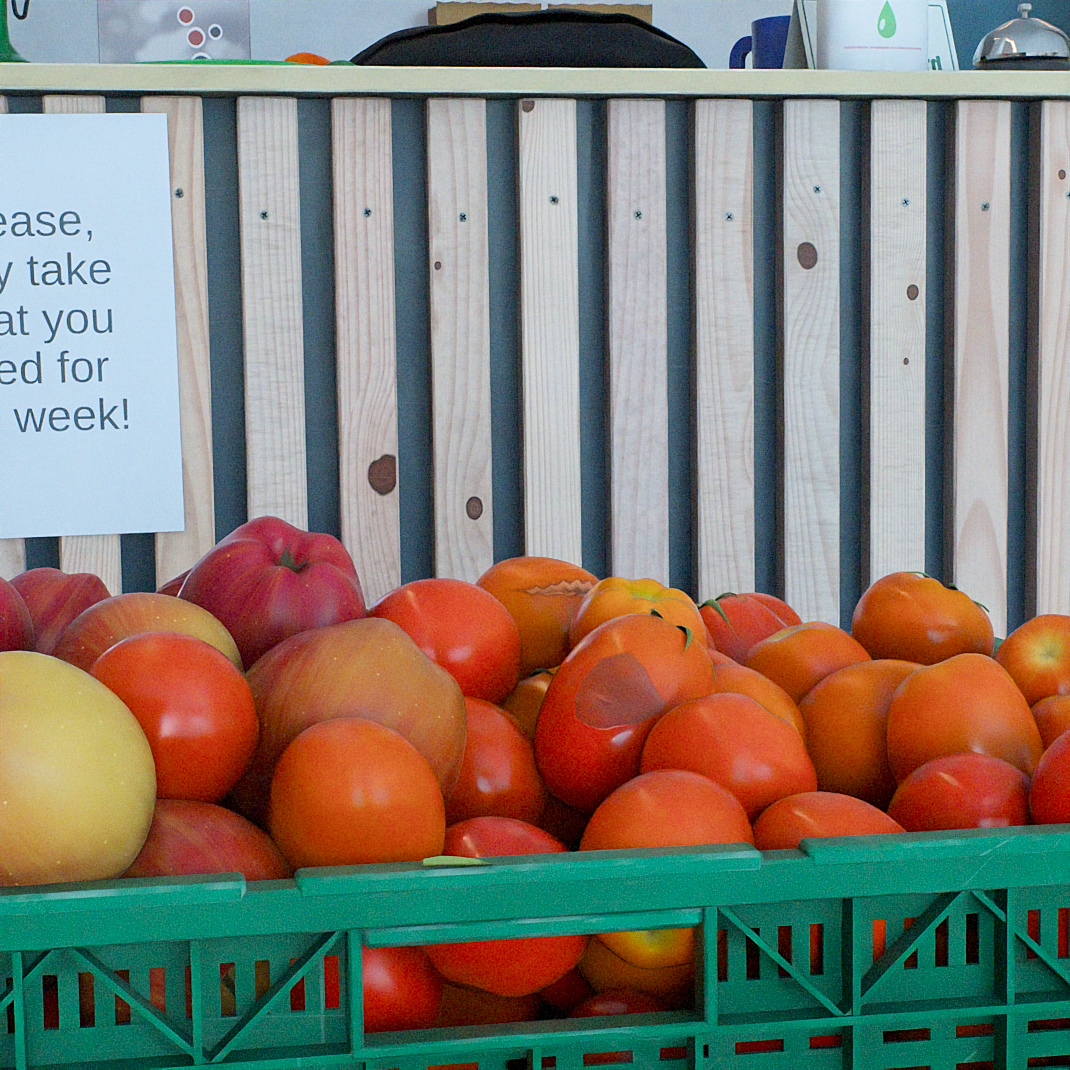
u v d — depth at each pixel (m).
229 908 0.594
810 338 1.609
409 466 1.590
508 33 1.707
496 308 1.591
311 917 0.598
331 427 1.577
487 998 0.770
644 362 1.588
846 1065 0.639
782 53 1.964
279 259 1.533
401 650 0.705
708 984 0.621
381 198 1.542
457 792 0.743
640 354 1.587
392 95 1.547
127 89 1.489
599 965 0.699
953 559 1.649
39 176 1.494
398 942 0.604
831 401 1.616
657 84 1.555
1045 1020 0.672
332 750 0.632
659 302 1.586
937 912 0.637
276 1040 0.611
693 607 0.815
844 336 1.642
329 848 0.630
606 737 0.734
